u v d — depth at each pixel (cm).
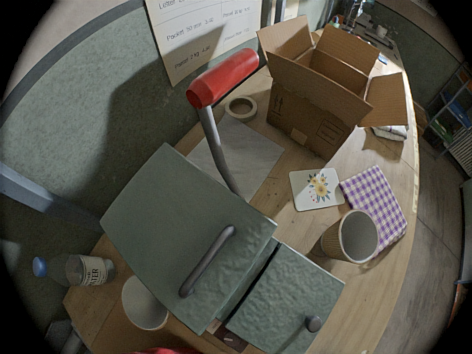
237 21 39.2
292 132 46.3
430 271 95.2
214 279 16.0
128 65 24.1
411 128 53.6
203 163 44.6
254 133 48.8
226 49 43.7
